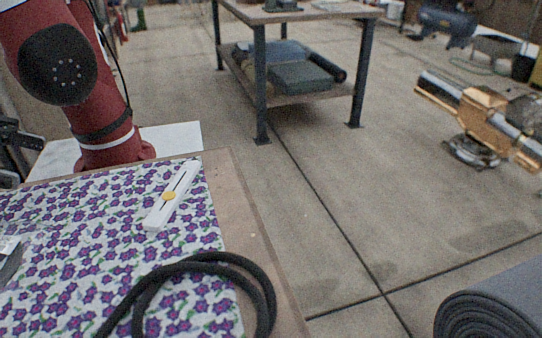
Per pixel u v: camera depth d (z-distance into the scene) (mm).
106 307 330
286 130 2472
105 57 675
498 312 386
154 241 405
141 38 4943
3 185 353
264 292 339
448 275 1392
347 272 1425
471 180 1940
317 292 1348
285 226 1657
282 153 2212
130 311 326
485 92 1943
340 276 1409
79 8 582
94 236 412
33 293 340
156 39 4846
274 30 5128
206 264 360
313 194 1858
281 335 309
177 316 323
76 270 368
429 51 4196
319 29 5160
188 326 315
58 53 426
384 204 1781
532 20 3358
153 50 4346
